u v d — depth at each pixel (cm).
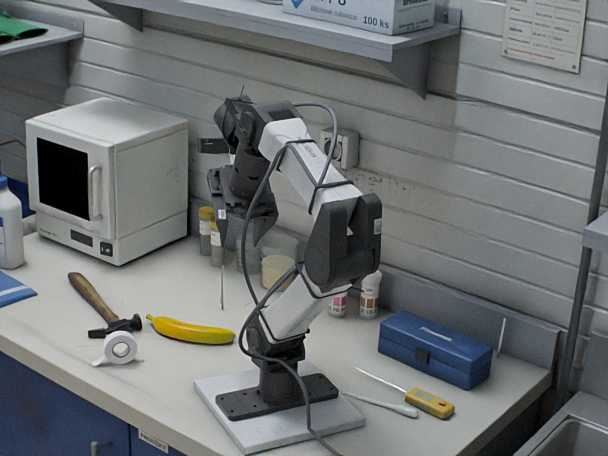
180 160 226.2
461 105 187.9
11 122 273.6
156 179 221.5
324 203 143.2
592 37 168.1
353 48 171.9
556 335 186.1
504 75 180.8
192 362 186.5
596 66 169.3
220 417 168.5
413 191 200.2
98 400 178.0
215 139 173.8
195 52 224.5
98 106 230.5
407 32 175.4
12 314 199.0
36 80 245.1
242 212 168.0
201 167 233.8
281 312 162.3
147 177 218.9
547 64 174.5
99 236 219.7
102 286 212.0
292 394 171.2
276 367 168.5
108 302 205.8
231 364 186.5
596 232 162.0
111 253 218.4
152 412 171.1
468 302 196.1
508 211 188.7
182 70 228.5
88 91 250.2
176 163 225.4
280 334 163.6
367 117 201.7
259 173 164.4
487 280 195.7
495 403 178.3
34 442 202.0
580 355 187.7
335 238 143.9
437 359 183.8
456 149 191.4
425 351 184.5
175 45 227.6
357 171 207.1
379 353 192.6
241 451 162.4
